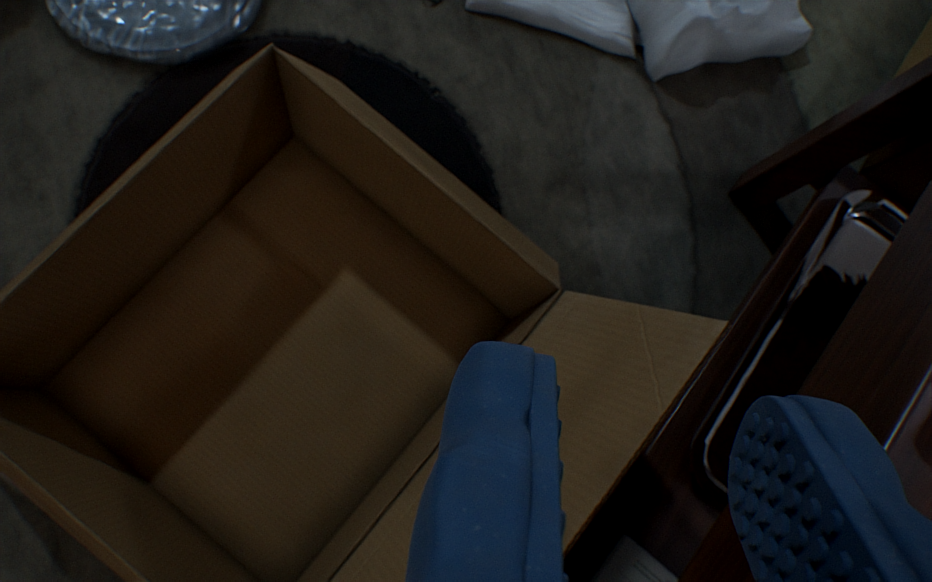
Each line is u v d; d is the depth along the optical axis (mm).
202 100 771
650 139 902
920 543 65
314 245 814
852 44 972
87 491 596
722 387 681
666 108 914
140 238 683
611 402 474
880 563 63
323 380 785
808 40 964
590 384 503
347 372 790
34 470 553
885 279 426
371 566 525
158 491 739
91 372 754
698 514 653
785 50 941
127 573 582
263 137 760
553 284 624
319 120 713
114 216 609
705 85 929
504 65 896
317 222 819
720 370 684
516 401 81
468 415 81
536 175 872
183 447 751
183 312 779
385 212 827
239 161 752
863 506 70
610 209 876
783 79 946
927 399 280
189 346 773
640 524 644
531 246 754
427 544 61
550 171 875
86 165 801
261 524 747
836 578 69
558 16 888
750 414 98
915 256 415
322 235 817
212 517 742
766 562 85
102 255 643
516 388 83
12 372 659
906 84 611
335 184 831
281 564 741
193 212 747
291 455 765
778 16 884
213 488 747
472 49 894
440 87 878
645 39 897
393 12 890
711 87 929
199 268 791
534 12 887
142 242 693
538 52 906
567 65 907
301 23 870
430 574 55
